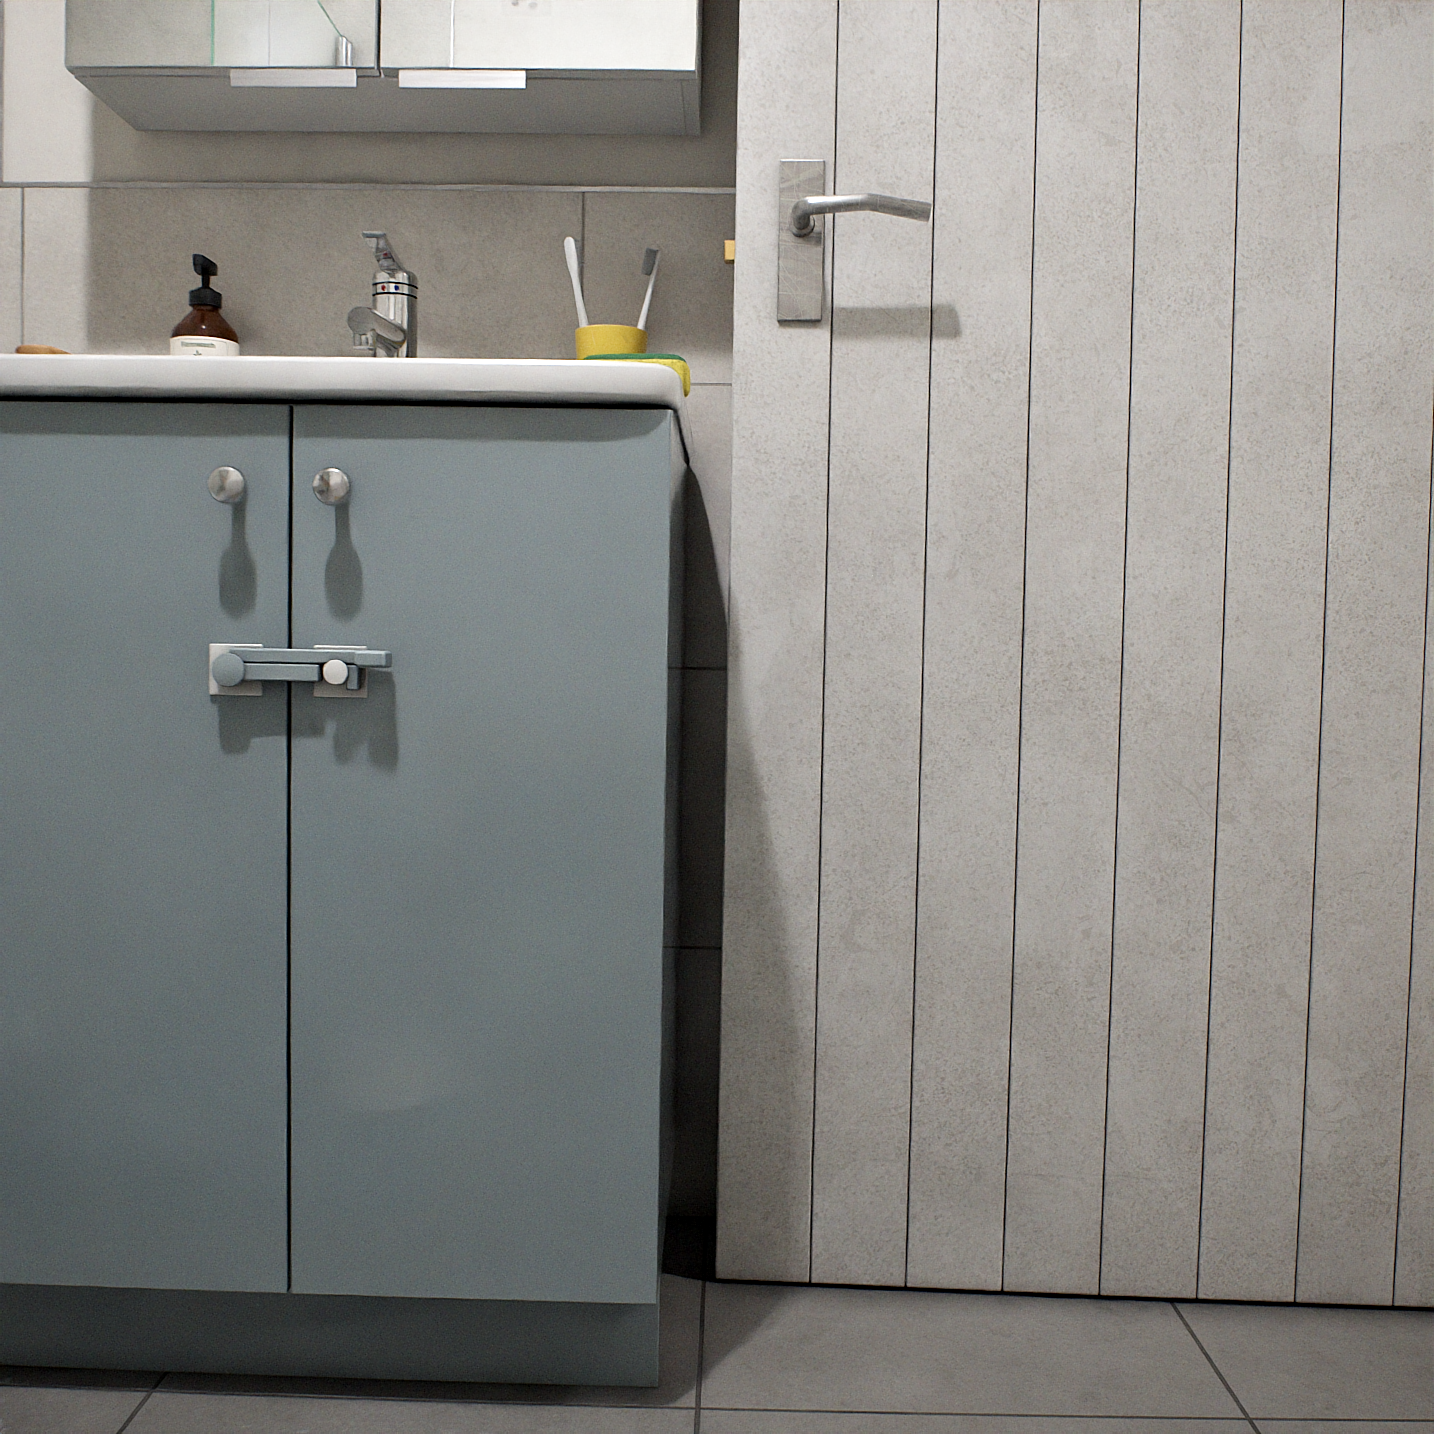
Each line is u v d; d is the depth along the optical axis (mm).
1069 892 1341
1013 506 1328
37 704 1108
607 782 1105
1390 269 1295
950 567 1334
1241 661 1321
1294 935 1329
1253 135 1298
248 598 1102
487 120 1455
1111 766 1333
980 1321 1312
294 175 1504
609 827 1107
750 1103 1371
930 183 1319
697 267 1496
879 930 1355
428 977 1114
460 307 1501
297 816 1110
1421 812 1317
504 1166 1121
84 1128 1124
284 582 1101
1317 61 1291
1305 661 1317
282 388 1080
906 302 1325
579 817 1107
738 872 1361
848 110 1321
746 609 1349
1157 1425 1137
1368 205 1294
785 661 1349
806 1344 1264
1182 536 1319
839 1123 1366
